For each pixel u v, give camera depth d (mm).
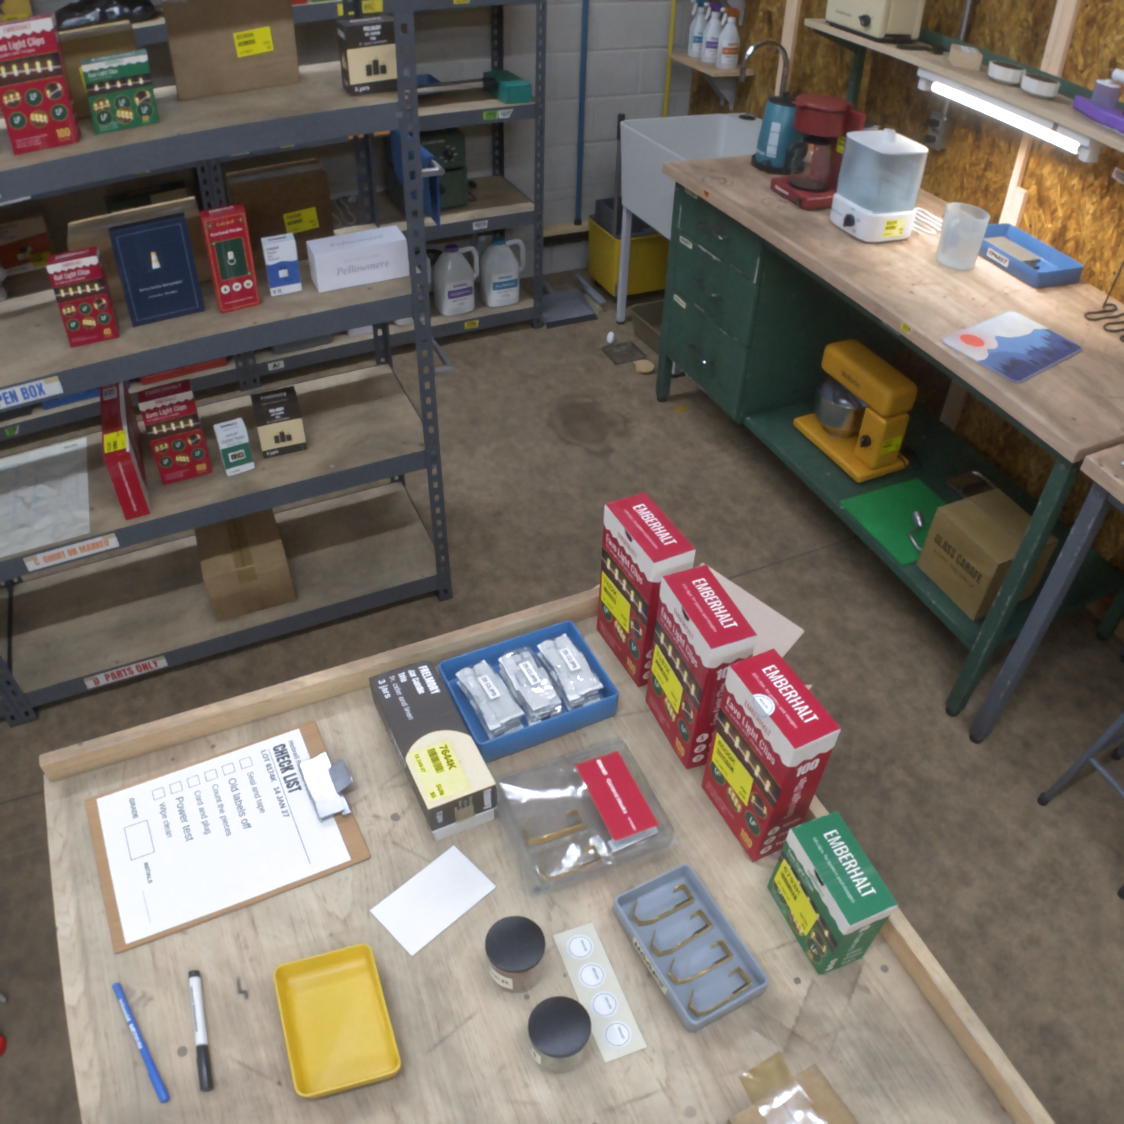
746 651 1020
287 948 947
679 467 3072
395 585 2461
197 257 1928
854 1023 906
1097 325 2098
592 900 1012
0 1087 1501
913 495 2647
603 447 3141
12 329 1810
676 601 1049
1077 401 1807
